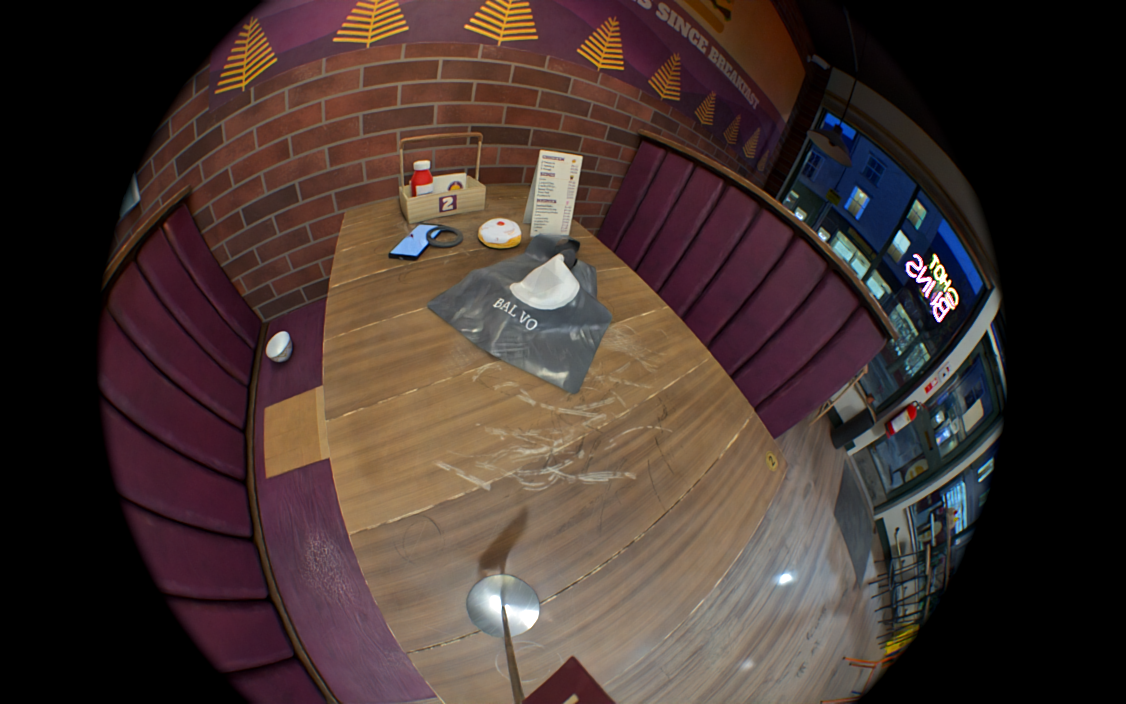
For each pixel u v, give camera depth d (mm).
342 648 183
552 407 339
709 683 391
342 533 358
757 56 467
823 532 900
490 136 647
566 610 192
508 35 362
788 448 1299
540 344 394
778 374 678
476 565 208
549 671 140
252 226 364
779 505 1029
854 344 430
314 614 207
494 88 510
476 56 394
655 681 450
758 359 737
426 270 452
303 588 235
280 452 393
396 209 596
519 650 154
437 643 141
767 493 308
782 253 594
